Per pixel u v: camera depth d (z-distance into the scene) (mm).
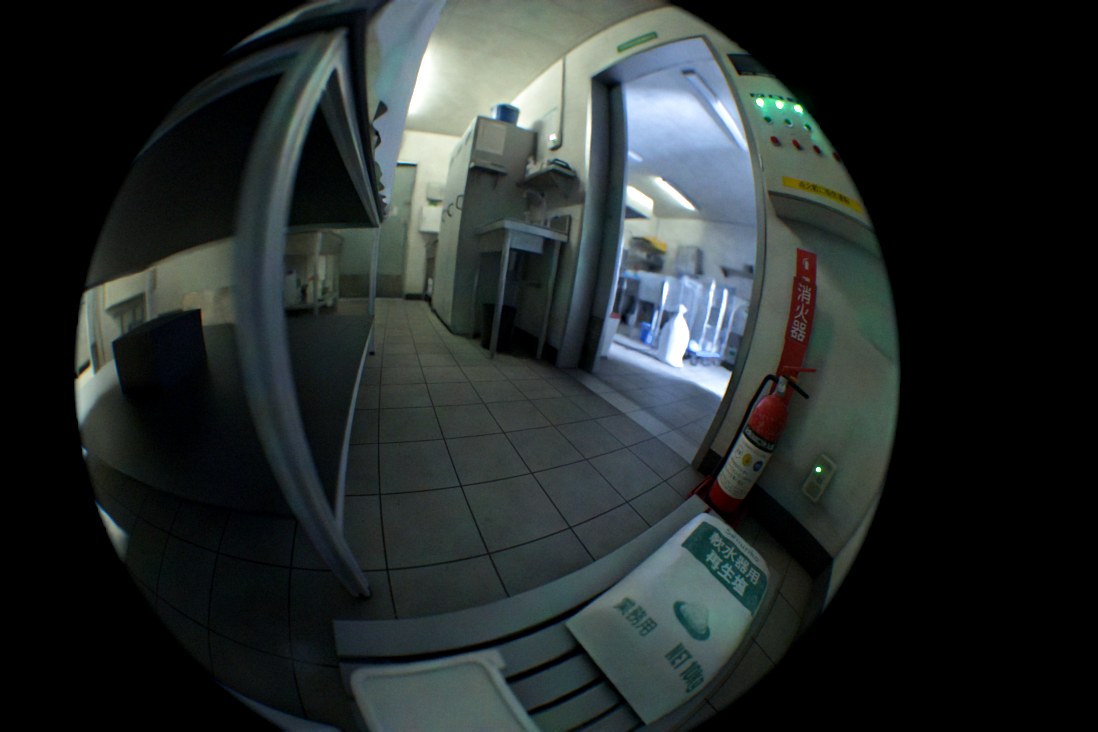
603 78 744
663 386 1466
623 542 454
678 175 2282
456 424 859
